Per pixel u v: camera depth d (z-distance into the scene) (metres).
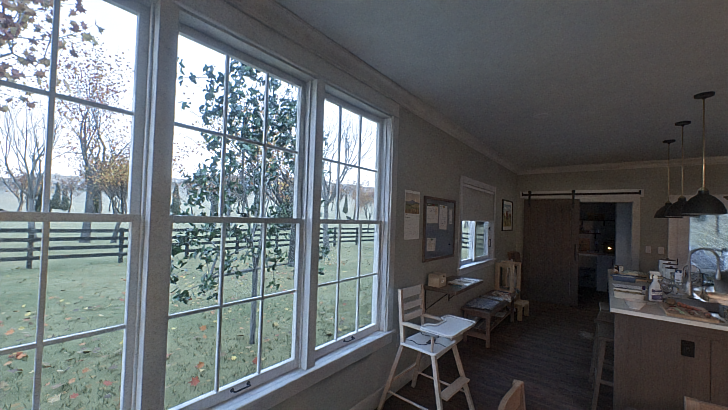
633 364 2.489
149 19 1.373
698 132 3.717
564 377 3.228
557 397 2.851
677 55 2.077
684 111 3.066
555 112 3.214
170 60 1.345
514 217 6.562
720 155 4.830
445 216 3.686
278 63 1.840
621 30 1.832
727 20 1.713
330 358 2.163
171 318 1.433
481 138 4.315
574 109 3.112
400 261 2.909
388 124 2.767
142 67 1.354
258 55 1.755
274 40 1.755
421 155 3.213
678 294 3.018
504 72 2.394
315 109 2.028
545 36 1.916
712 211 2.517
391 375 2.547
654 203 5.395
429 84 2.651
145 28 1.361
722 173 4.923
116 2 1.280
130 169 1.336
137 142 1.343
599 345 2.975
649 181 5.445
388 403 2.670
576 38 1.926
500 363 3.498
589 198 5.945
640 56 2.104
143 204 1.317
